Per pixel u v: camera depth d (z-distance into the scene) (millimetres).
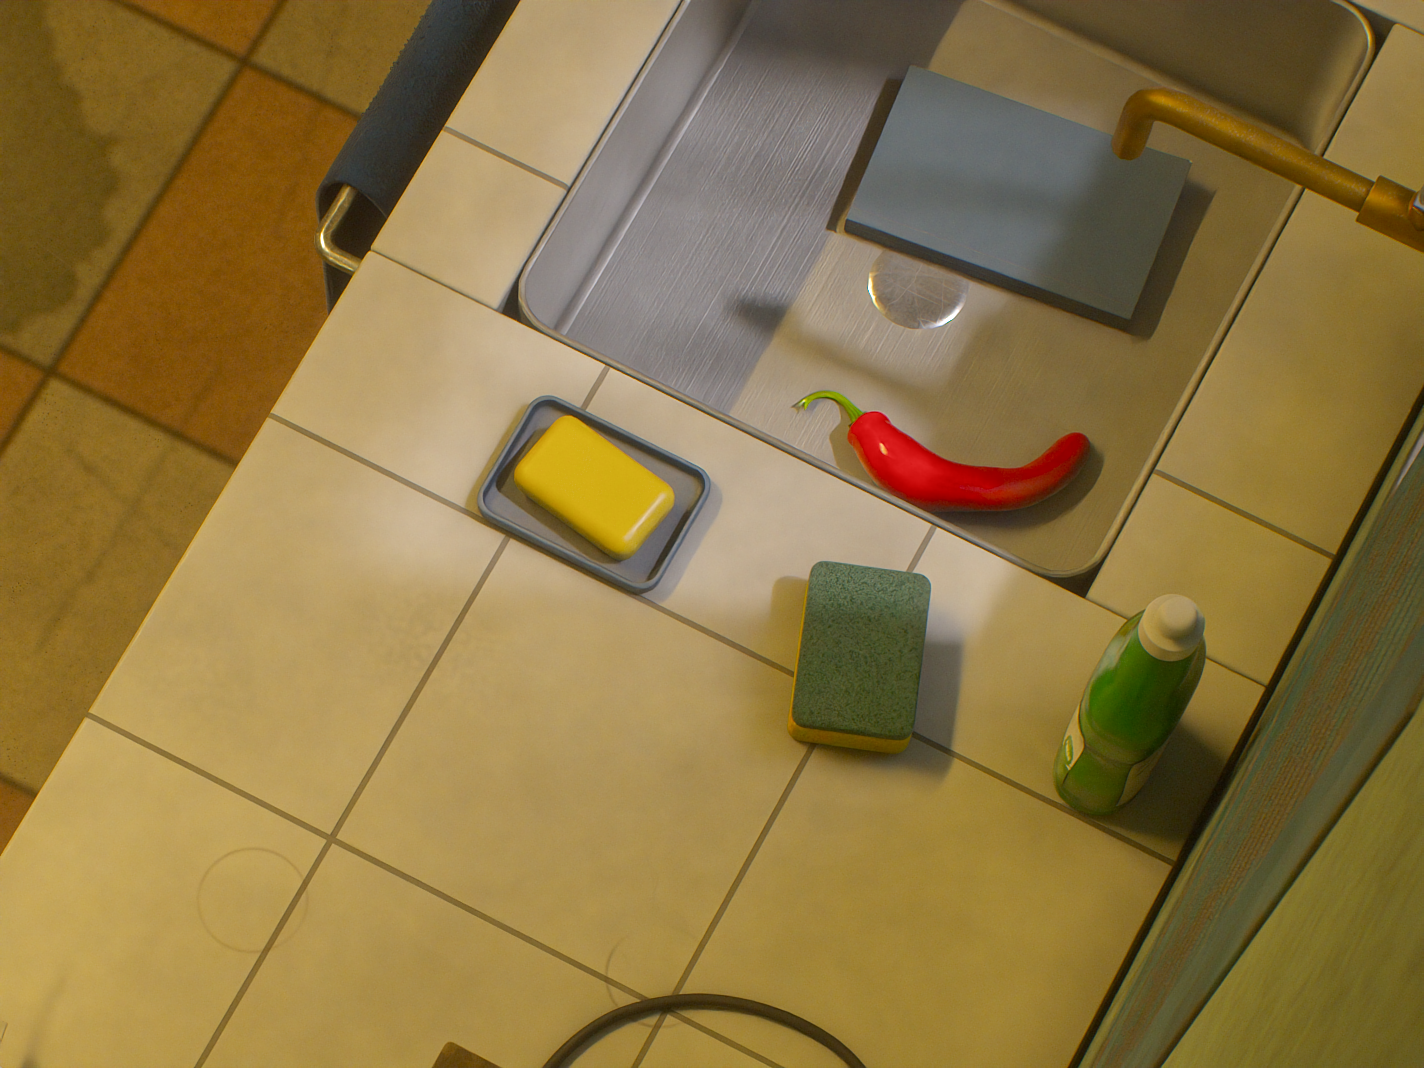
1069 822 2229
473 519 2280
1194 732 2243
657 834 2227
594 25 2367
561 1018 2198
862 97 2536
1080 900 2216
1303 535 2276
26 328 3181
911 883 2219
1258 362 2306
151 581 3121
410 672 2254
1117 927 2212
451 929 2212
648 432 2295
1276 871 1134
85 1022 2198
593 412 2298
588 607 2265
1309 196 2335
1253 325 2312
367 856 2224
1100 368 2483
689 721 2246
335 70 3244
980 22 2550
